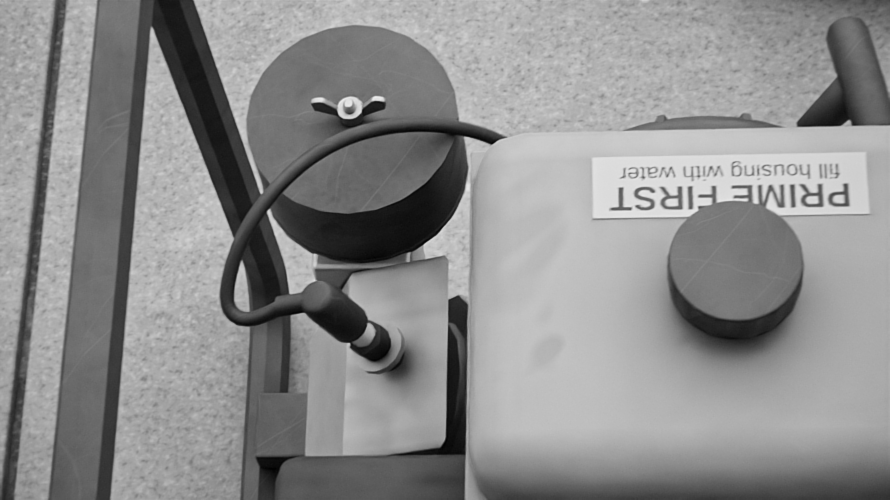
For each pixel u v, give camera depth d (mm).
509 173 1011
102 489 881
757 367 960
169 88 1461
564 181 1005
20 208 1432
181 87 1130
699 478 951
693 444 950
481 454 965
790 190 994
